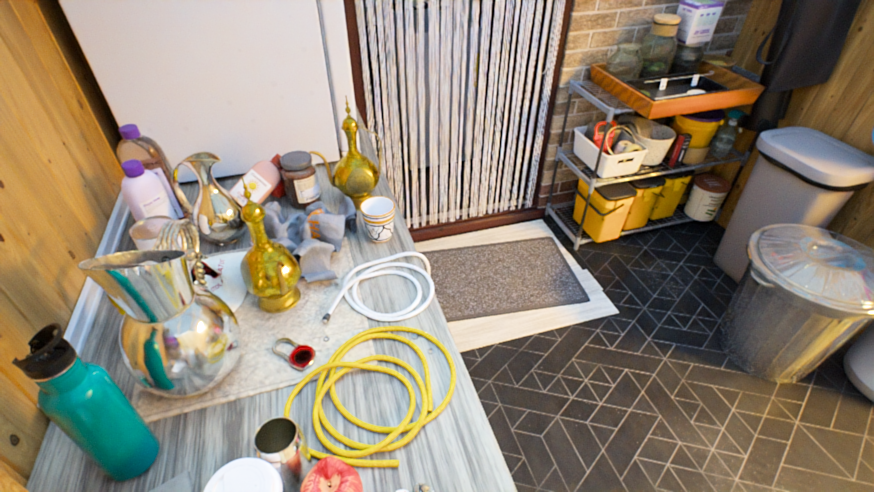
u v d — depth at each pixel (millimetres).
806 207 1889
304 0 1086
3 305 706
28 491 618
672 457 1635
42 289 805
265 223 1060
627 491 1548
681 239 2555
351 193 1151
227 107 1183
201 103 1159
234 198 1056
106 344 872
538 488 1553
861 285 1549
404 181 3001
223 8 1051
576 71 2197
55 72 995
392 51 1892
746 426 1726
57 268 859
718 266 2380
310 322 907
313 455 705
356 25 1809
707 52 2355
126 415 633
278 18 1093
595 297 2213
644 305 2181
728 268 2318
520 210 2649
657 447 1662
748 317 1798
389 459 707
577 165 2561
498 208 2648
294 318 915
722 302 2198
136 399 780
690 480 1577
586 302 2187
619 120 2357
